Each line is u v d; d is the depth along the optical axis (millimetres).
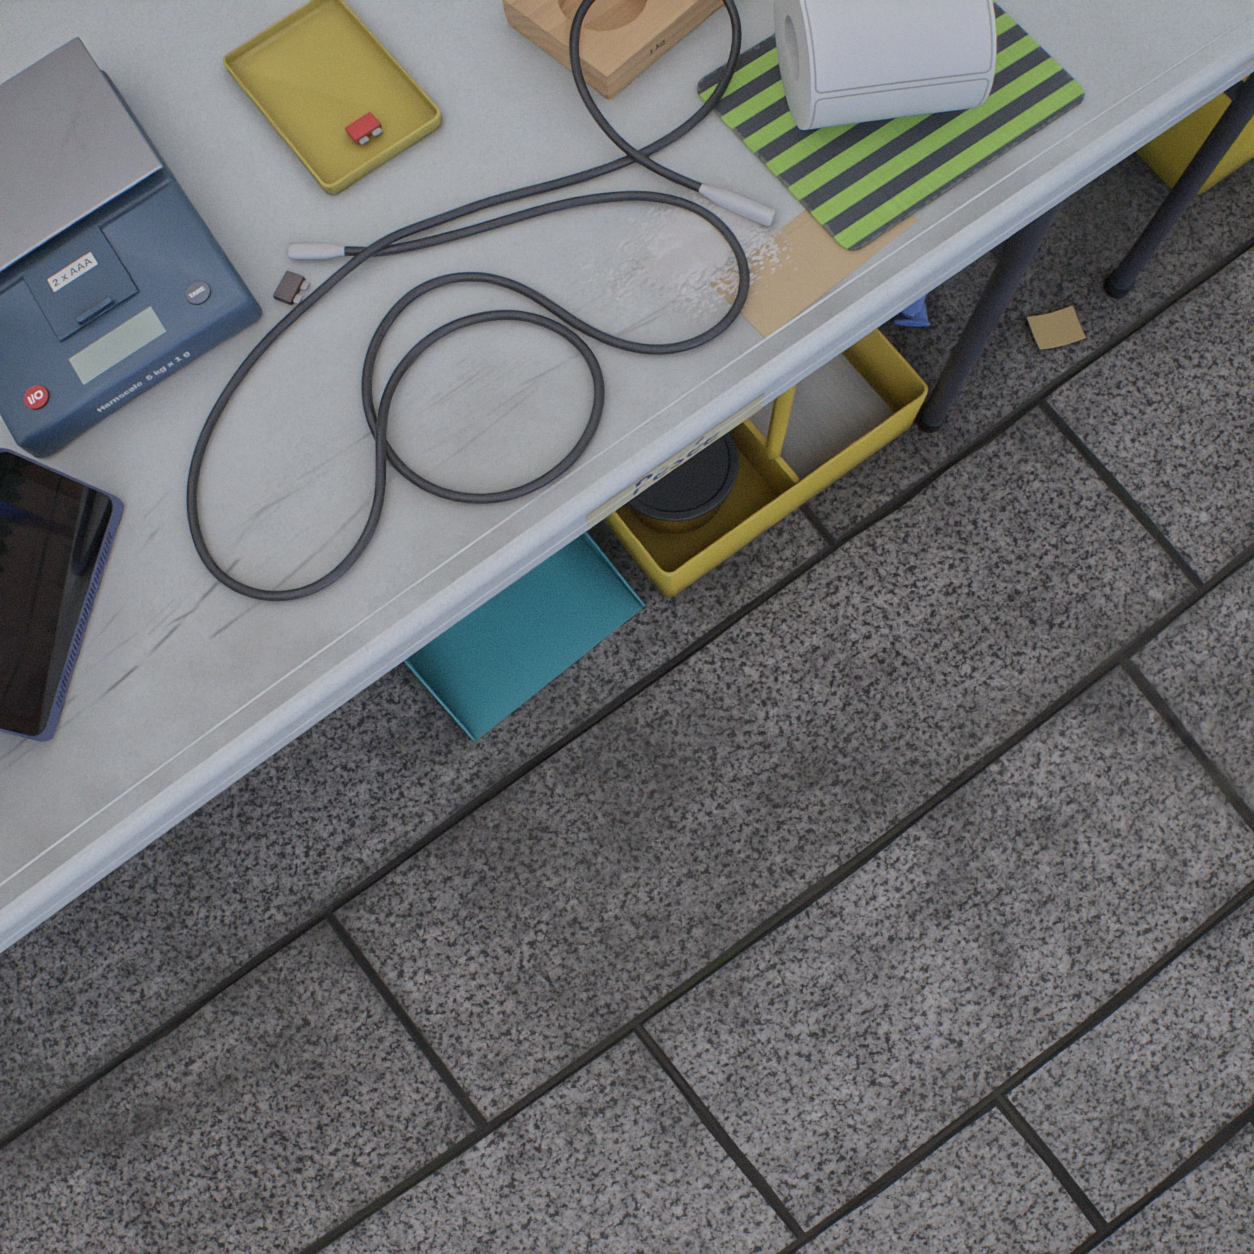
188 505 709
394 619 699
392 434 720
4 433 730
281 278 741
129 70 776
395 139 754
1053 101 743
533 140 752
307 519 712
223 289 707
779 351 720
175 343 704
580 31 737
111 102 726
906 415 1400
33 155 721
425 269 738
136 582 709
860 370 1492
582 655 1444
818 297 725
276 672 696
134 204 726
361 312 735
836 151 741
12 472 650
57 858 681
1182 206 1280
